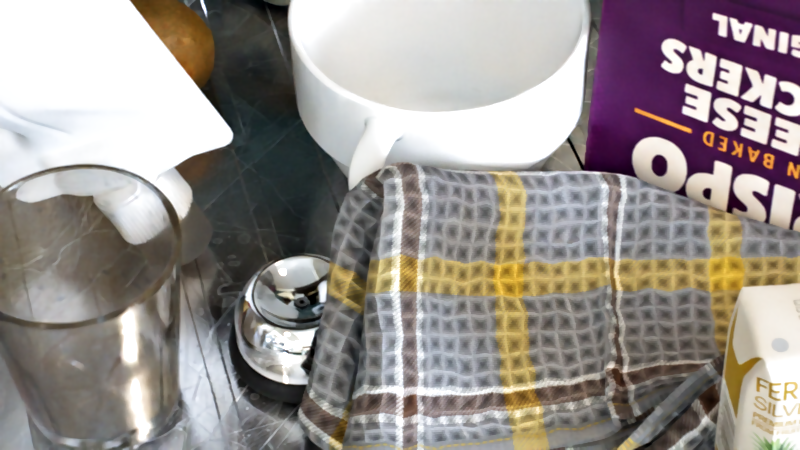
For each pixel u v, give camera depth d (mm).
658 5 739
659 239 767
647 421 704
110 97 735
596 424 725
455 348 732
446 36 855
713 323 755
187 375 769
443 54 859
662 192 775
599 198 766
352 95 752
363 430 706
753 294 656
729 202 786
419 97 860
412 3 845
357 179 746
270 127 861
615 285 762
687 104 763
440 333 729
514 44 843
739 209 786
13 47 711
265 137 857
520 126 759
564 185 762
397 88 859
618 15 754
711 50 739
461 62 859
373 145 745
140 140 761
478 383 732
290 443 746
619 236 770
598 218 765
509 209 748
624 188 773
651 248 767
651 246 768
